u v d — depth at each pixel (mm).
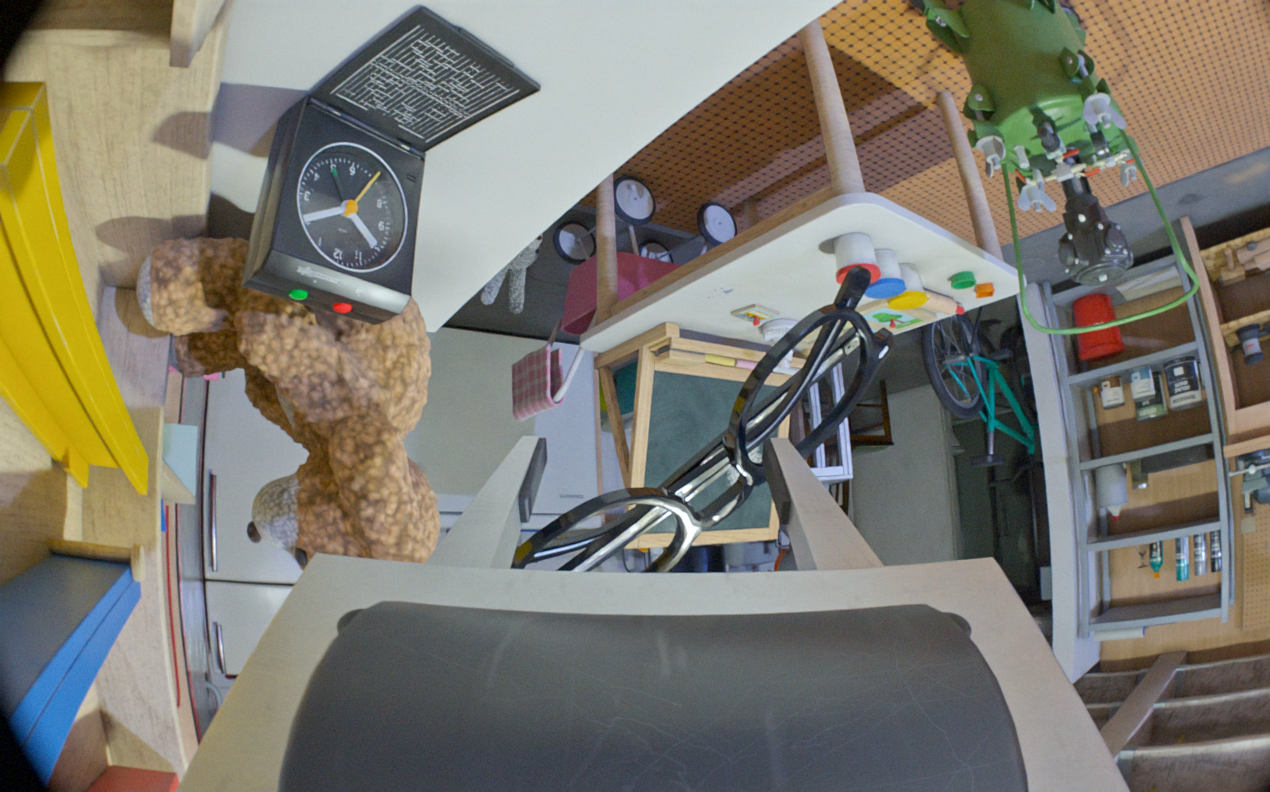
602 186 1558
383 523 289
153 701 265
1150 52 1041
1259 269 1794
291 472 2148
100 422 180
